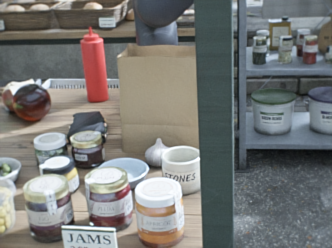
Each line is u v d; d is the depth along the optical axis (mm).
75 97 1386
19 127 1209
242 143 2714
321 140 2704
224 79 569
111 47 3864
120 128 1173
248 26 3757
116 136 1132
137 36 1176
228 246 655
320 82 3761
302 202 2458
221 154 606
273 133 2784
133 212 845
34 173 990
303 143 2682
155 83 987
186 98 984
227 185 621
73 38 2507
